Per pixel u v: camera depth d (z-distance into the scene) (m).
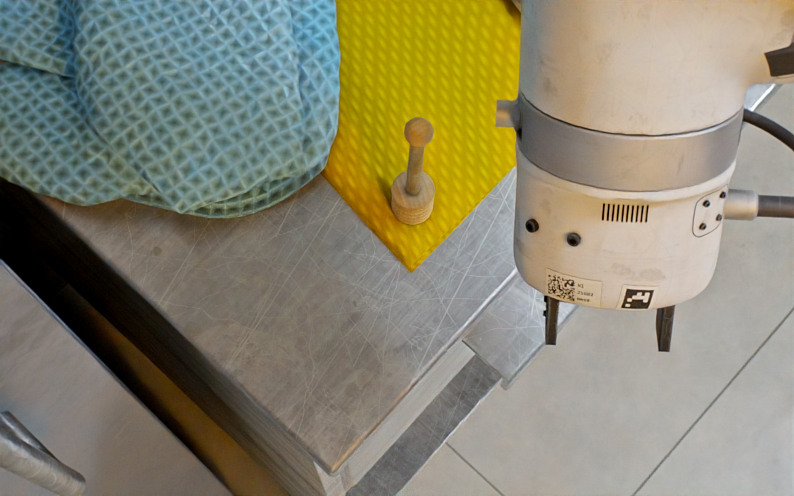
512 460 1.462
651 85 0.438
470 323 0.662
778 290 1.517
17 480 0.671
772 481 1.460
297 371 0.653
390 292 0.664
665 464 1.463
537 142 0.468
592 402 1.480
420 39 0.698
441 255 0.670
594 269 0.488
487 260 0.669
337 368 0.654
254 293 0.663
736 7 0.428
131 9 0.670
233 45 0.670
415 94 0.689
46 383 0.606
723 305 1.512
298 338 0.657
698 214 0.480
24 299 0.520
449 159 0.680
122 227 0.671
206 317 0.659
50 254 1.195
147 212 0.673
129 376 1.480
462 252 0.670
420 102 0.688
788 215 0.495
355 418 0.647
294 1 0.690
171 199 0.642
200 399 1.211
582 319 1.505
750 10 0.428
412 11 0.702
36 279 1.508
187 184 0.644
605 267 0.486
